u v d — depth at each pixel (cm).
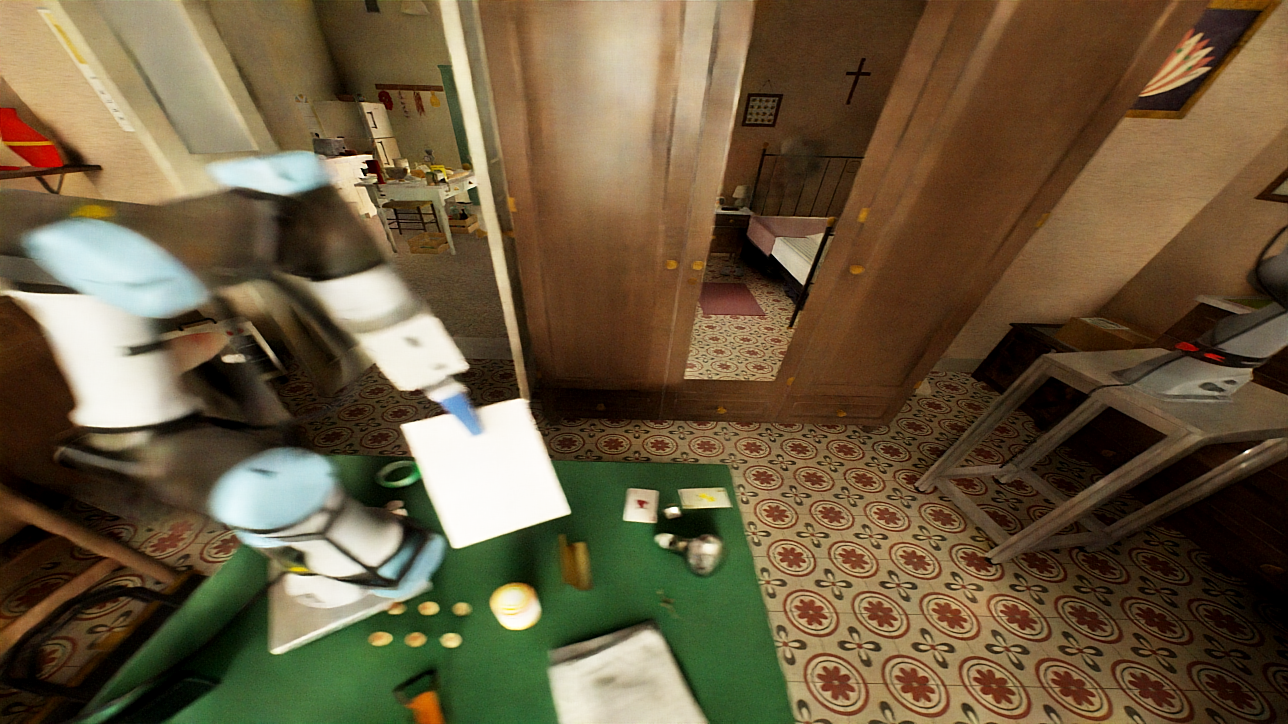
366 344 34.6
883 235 126.8
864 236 126.3
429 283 357.4
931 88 100.0
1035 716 104.6
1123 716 105.1
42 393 133.7
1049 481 174.9
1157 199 179.2
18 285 25.9
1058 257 198.8
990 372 235.7
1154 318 196.4
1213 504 136.6
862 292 140.7
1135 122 159.2
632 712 49.2
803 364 163.7
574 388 175.1
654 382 171.9
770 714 50.1
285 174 27.2
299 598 57.0
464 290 345.5
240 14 158.8
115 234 20.9
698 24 92.3
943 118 104.9
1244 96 152.9
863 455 185.7
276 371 220.5
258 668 52.8
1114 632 122.8
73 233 20.1
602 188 117.5
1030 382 123.1
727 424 202.1
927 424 206.3
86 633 115.2
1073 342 198.4
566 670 53.0
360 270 32.1
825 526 152.4
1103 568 140.7
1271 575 124.2
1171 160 168.4
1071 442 180.5
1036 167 112.1
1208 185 174.9
